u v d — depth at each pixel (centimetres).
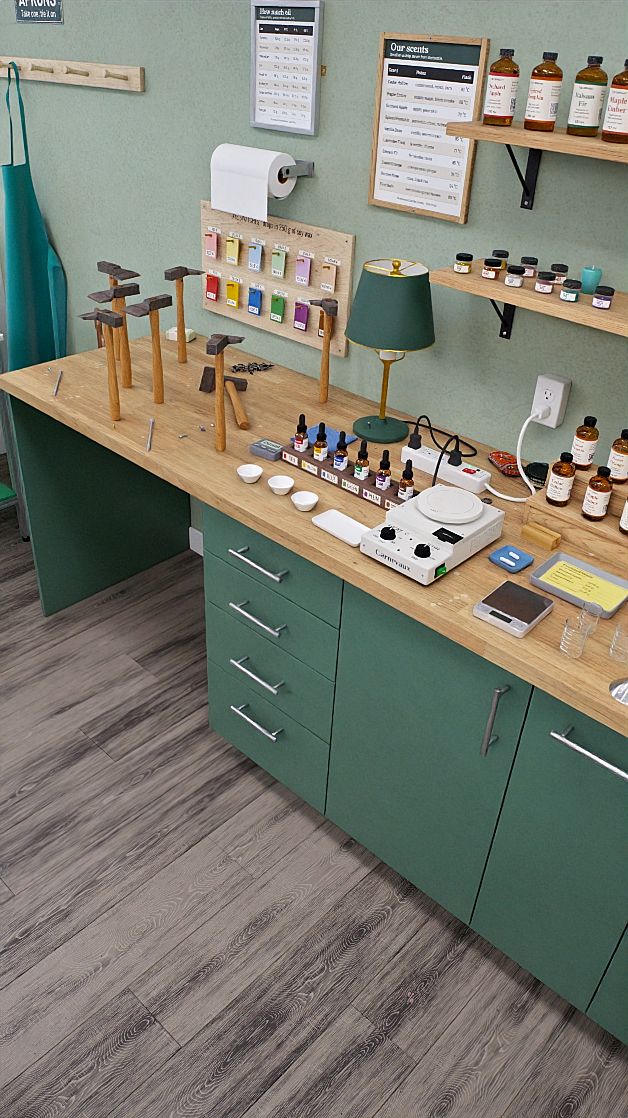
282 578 184.9
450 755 168.5
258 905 200.4
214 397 233.1
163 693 261.6
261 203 217.8
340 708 188.7
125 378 234.4
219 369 192.8
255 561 189.6
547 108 156.5
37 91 289.3
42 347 345.3
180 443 207.6
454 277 177.3
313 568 176.0
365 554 168.5
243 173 218.0
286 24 205.6
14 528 339.2
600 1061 171.7
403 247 209.3
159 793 228.1
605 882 151.7
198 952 189.4
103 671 268.9
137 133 261.5
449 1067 169.9
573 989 169.8
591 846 150.7
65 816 219.9
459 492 173.1
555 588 158.0
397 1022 177.6
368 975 186.5
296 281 234.3
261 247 239.6
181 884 204.3
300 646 190.2
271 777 234.8
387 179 203.7
